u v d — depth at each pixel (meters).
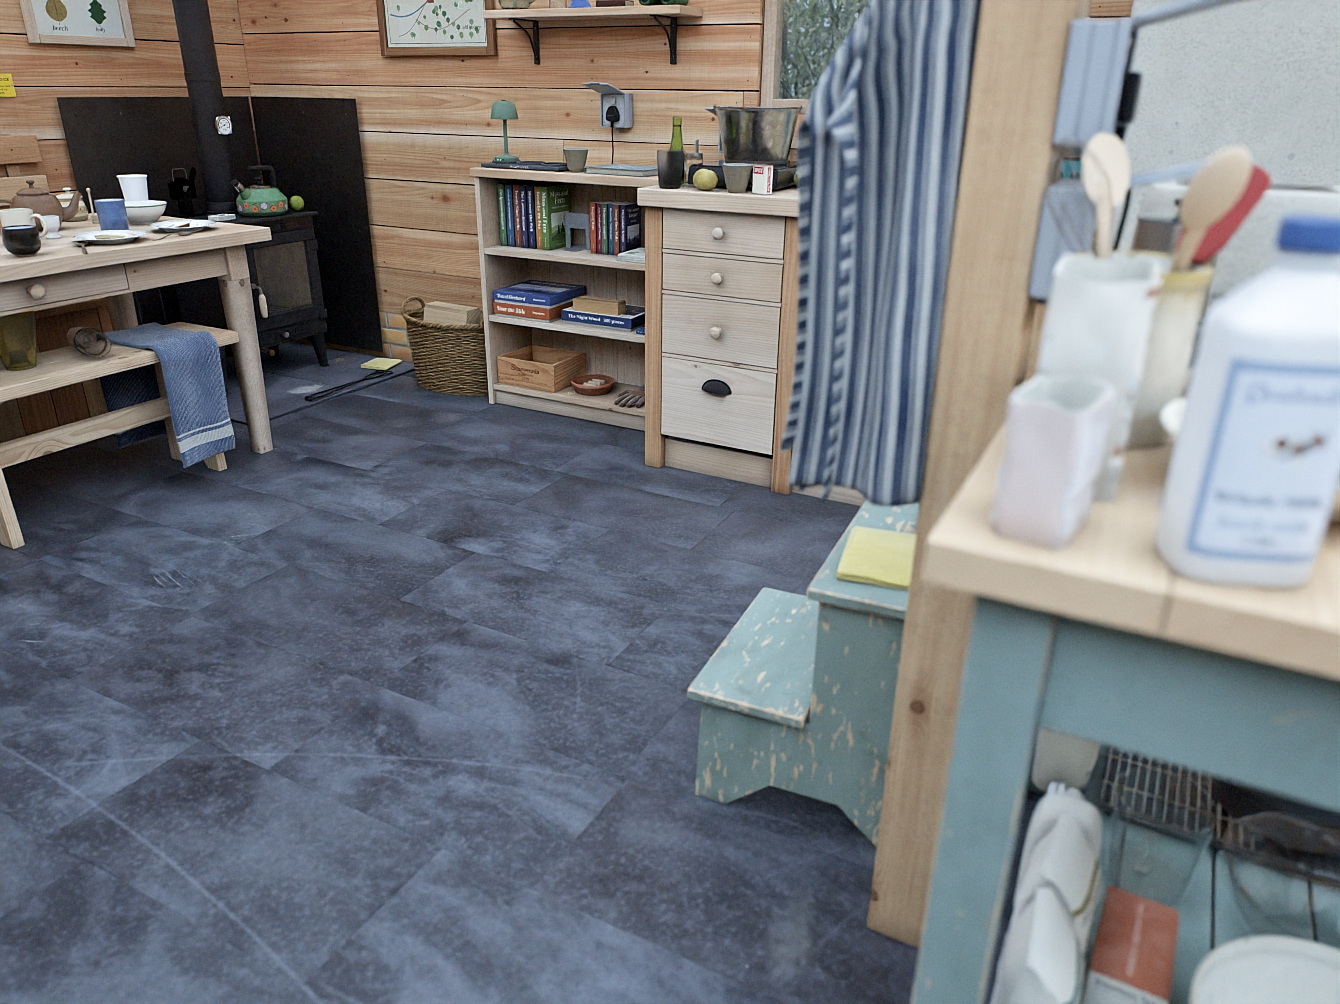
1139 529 0.724
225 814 1.681
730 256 2.833
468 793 1.737
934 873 0.849
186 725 1.912
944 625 1.226
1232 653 0.671
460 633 2.241
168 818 1.671
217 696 2.003
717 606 2.370
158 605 2.346
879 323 1.159
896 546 1.567
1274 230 1.202
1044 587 0.674
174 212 4.028
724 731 1.658
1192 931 1.221
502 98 3.669
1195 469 0.631
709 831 1.655
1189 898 1.271
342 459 3.265
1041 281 1.023
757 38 3.140
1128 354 0.726
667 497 2.993
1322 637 0.600
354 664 2.118
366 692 2.021
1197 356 0.639
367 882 1.542
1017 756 0.770
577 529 2.771
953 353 1.101
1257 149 2.079
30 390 2.558
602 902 1.509
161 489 3.010
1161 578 0.652
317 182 4.217
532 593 2.421
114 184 3.784
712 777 1.708
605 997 1.352
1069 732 0.750
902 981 1.381
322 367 4.267
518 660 2.139
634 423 3.566
